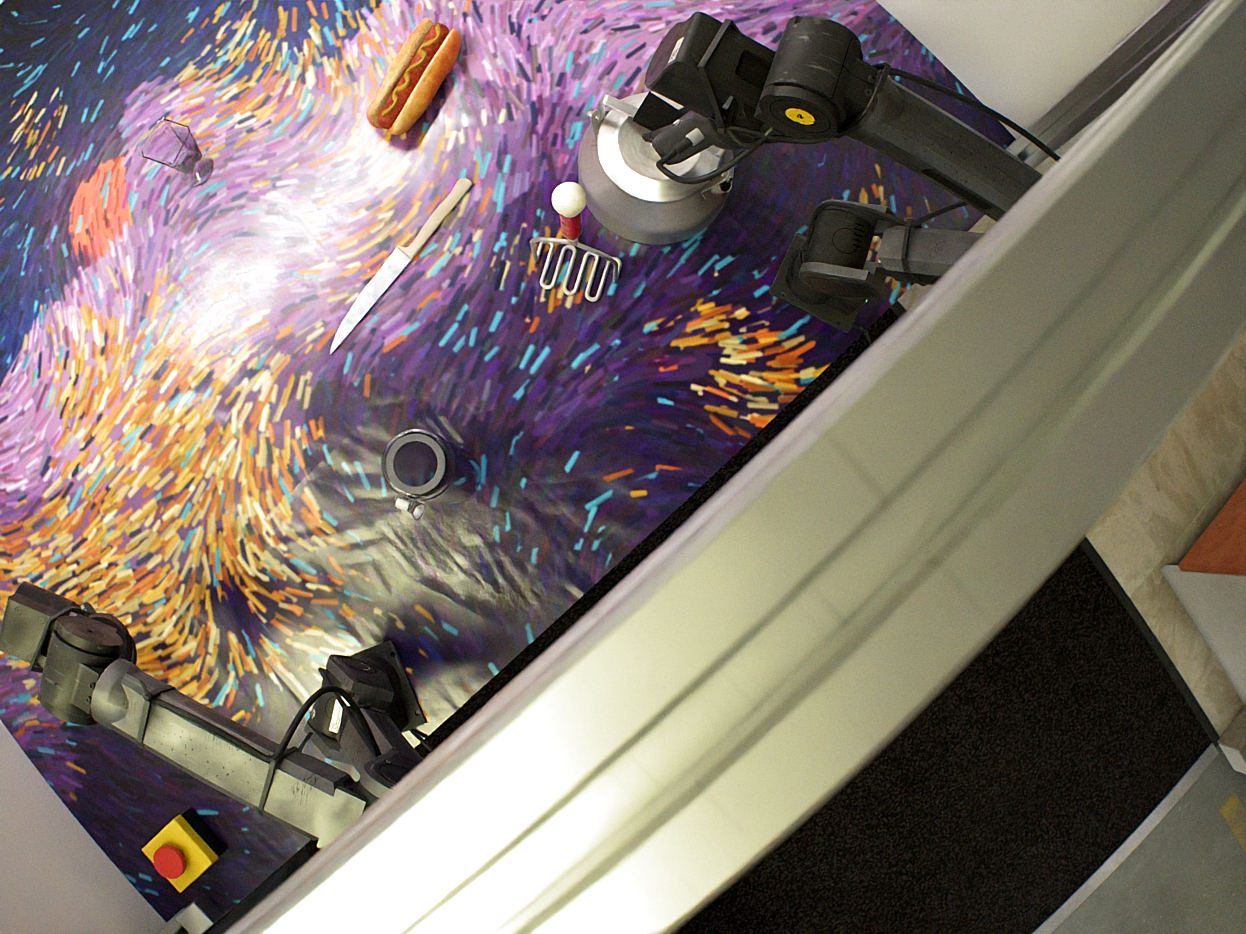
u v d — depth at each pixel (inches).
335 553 40.54
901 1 39.72
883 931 71.67
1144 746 72.09
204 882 40.08
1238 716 71.85
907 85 41.19
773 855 71.90
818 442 4.97
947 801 72.01
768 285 40.88
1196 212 5.37
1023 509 4.96
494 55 41.21
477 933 5.24
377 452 40.67
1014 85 37.89
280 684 40.37
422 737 40.31
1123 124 5.05
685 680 4.93
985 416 5.33
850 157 41.07
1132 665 72.31
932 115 23.74
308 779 24.22
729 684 5.28
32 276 40.94
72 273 40.93
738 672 5.29
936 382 4.98
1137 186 5.02
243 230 40.97
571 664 4.95
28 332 40.85
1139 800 71.94
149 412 40.73
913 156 24.01
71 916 34.21
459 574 40.52
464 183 40.75
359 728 30.41
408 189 41.02
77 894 35.78
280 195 41.02
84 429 40.71
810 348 40.80
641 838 4.93
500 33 41.25
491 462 40.66
